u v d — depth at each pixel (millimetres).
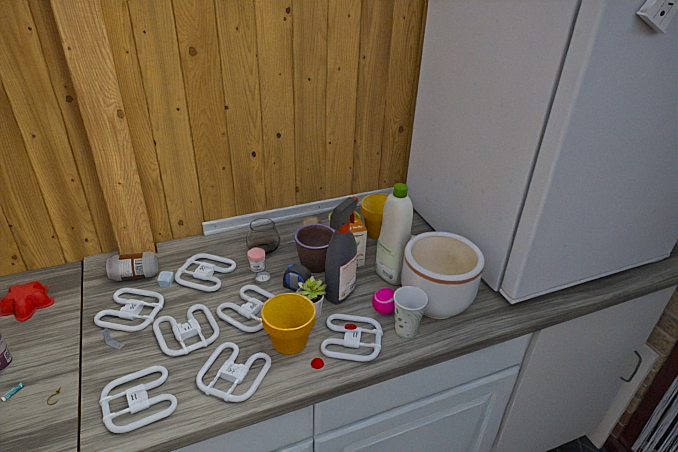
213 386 1067
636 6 899
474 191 1323
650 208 1278
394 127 1594
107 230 1405
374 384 1133
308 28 1317
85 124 1189
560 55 976
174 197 1430
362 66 1436
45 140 1218
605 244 1287
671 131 1137
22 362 1118
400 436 1356
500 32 1117
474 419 1473
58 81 1160
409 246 1230
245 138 1417
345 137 1543
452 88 1326
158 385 1054
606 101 1002
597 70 947
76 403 1035
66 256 1400
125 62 1193
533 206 1126
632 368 1766
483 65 1193
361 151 1594
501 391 1442
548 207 1114
